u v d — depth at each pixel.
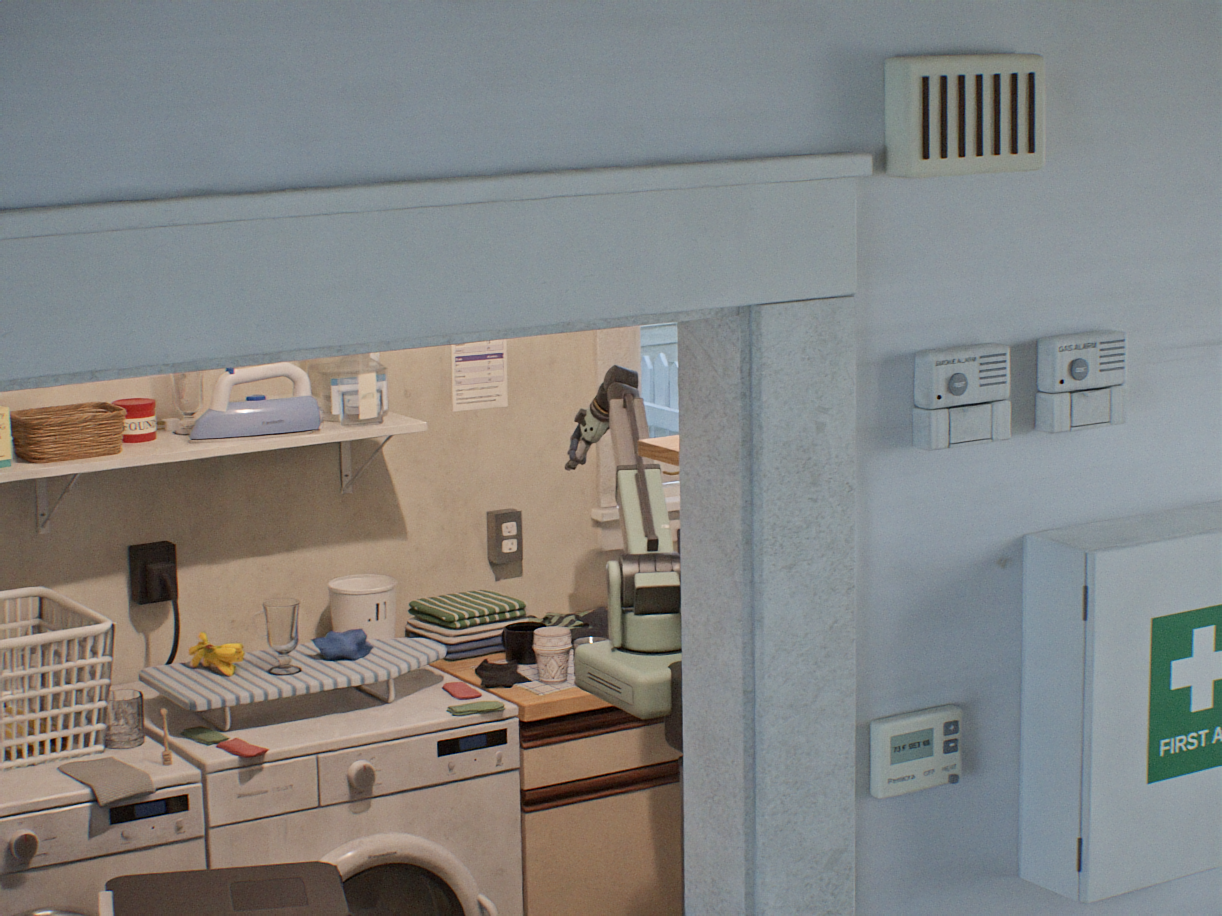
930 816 3.037
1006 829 3.103
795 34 2.776
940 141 2.842
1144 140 3.058
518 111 2.616
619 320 2.712
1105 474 3.102
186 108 2.431
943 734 2.997
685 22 2.702
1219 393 3.182
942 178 2.908
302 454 5.710
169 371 2.460
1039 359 3.009
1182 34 3.066
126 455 5.225
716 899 2.959
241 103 2.459
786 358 2.810
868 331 2.885
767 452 2.815
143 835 4.886
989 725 3.064
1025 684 3.072
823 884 2.945
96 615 5.048
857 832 2.983
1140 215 3.071
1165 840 3.072
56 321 2.374
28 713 5.145
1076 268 3.030
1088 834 3.004
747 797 2.891
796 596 2.864
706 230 2.728
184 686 5.200
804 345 2.820
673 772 5.629
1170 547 3.003
